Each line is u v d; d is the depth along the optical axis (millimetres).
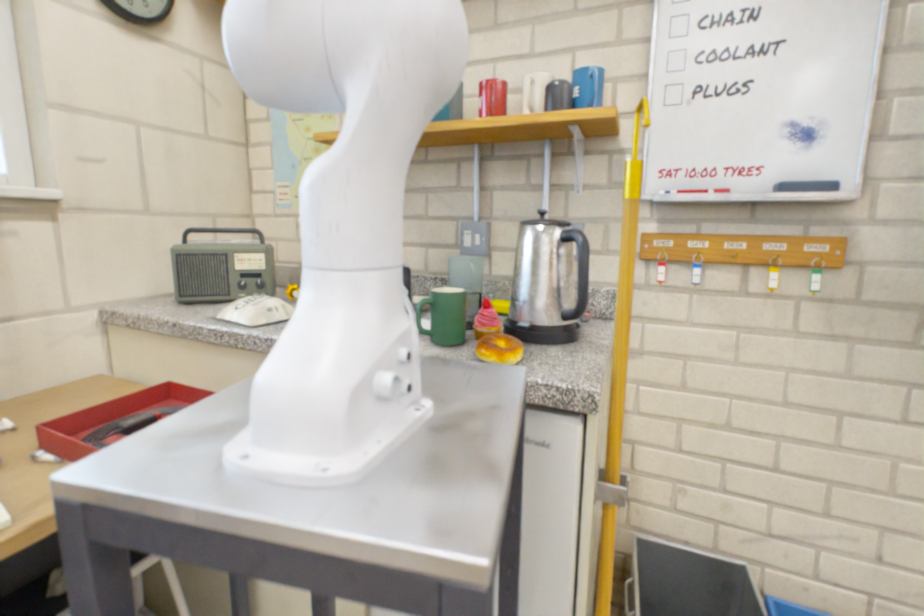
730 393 1058
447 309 839
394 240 438
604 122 946
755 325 1017
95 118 1147
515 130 1042
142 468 358
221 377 1023
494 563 294
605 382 846
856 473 977
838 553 1014
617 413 711
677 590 1118
